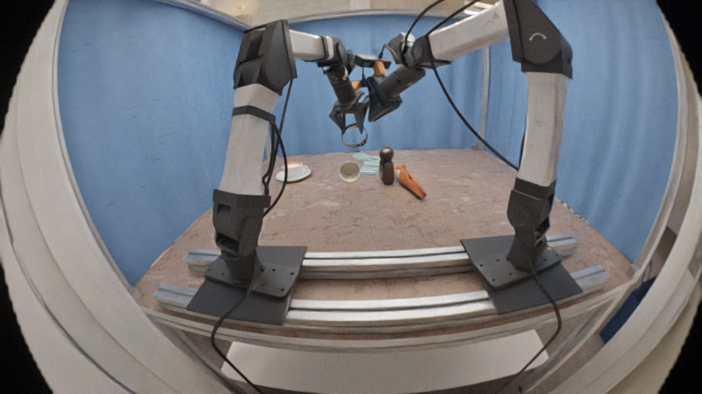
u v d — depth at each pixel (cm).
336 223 63.9
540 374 55.0
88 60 23.5
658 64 14.8
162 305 35.3
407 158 114.2
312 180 94.8
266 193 37.6
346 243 55.5
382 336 32.6
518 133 87.8
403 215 65.3
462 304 32.7
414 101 117.3
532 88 25.1
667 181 21.0
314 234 59.7
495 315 31.3
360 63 50.8
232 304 33.6
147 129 47.7
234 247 35.5
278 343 36.8
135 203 44.3
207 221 68.8
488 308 30.3
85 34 19.3
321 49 45.4
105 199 34.6
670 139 18.3
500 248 41.6
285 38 32.8
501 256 38.2
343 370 68.8
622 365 21.7
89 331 12.8
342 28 100.1
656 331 14.7
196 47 63.1
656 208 25.1
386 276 43.9
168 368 23.0
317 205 74.4
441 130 123.1
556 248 40.3
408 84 49.8
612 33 27.1
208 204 76.3
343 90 59.1
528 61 23.5
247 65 32.9
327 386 63.3
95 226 31.5
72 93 21.7
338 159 119.5
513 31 22.5
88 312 13.6
